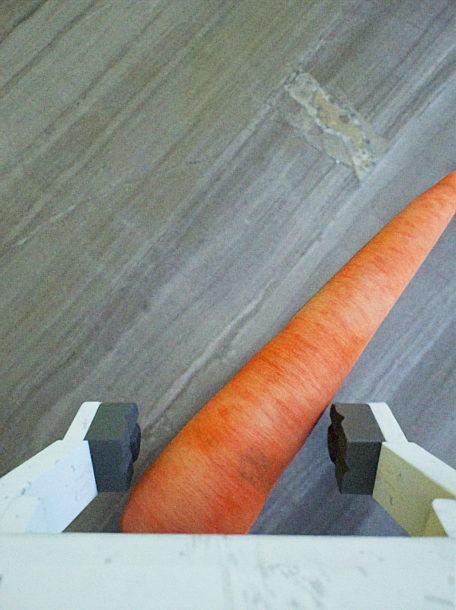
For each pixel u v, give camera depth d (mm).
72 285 140
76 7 165
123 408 111
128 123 153
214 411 108
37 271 141
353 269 122
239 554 64
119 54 160
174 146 151
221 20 162
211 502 96
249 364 116
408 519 95
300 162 148
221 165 149
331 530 122
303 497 125
